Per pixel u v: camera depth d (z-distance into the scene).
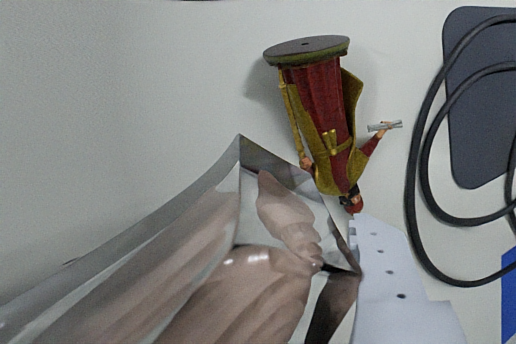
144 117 0.121
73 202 0.119
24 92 0.114
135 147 0.121
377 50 0.194
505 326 0.295
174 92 0.124
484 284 0.262
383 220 0.200
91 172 0.119
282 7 0.155
